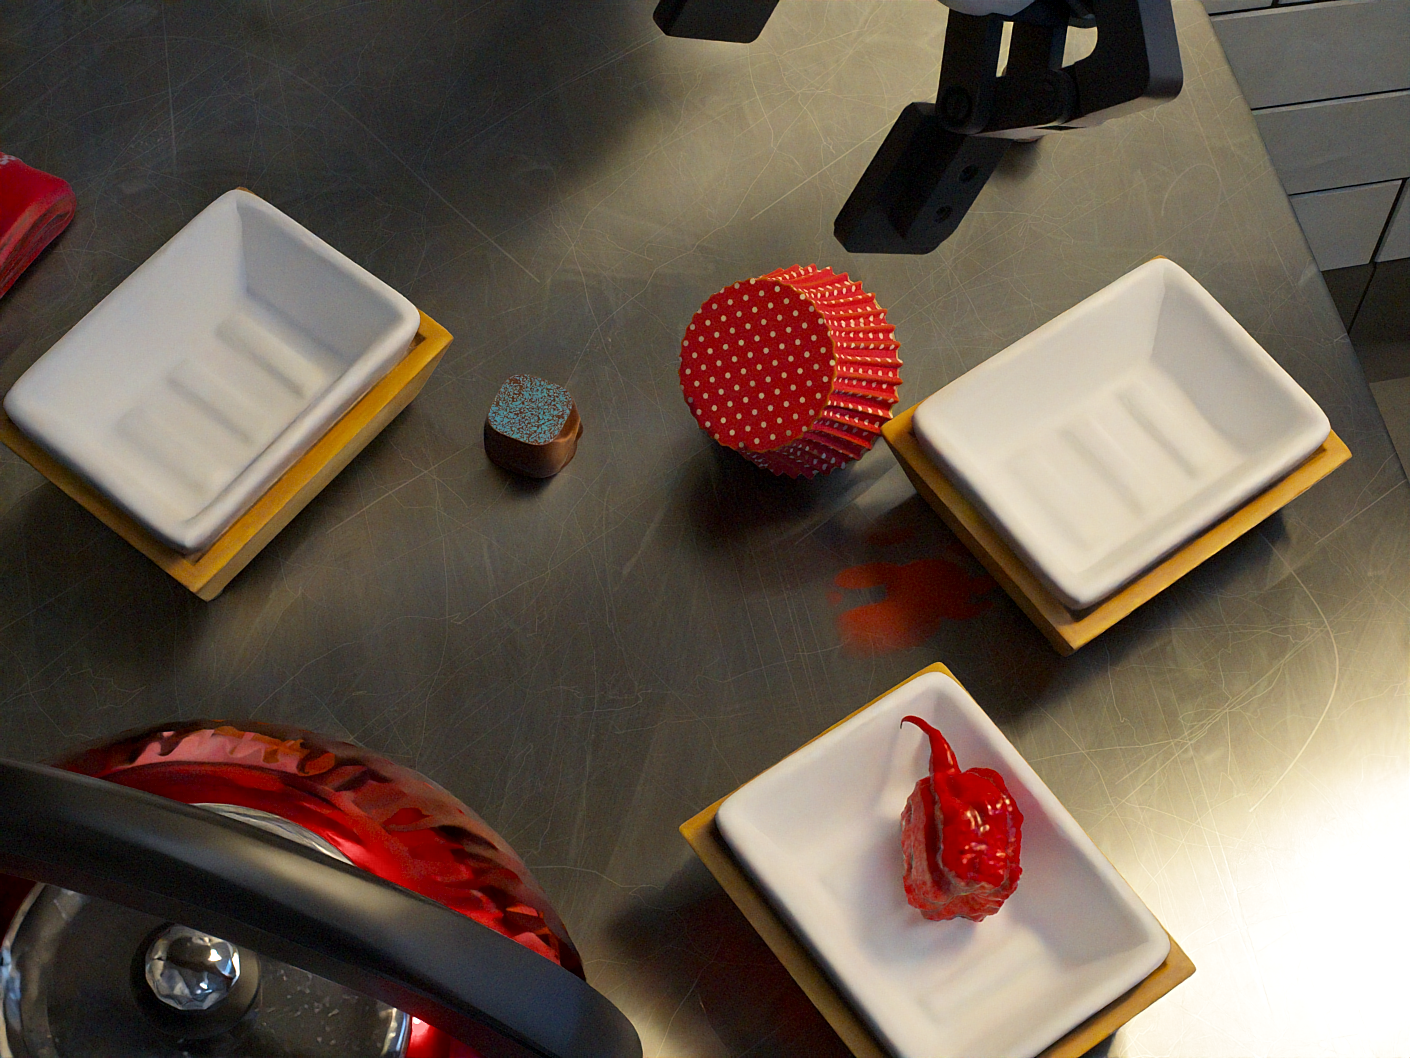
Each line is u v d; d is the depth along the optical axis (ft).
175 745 2.310
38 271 2.973
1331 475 2.904
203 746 2.310
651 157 3.091
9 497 2.818
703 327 2.748
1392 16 5.419
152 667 2.720
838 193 3.076
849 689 2.743
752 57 3.178
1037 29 1.923
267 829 2.172
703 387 2.748
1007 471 2.801
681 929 2.598
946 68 1.895
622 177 3.074
